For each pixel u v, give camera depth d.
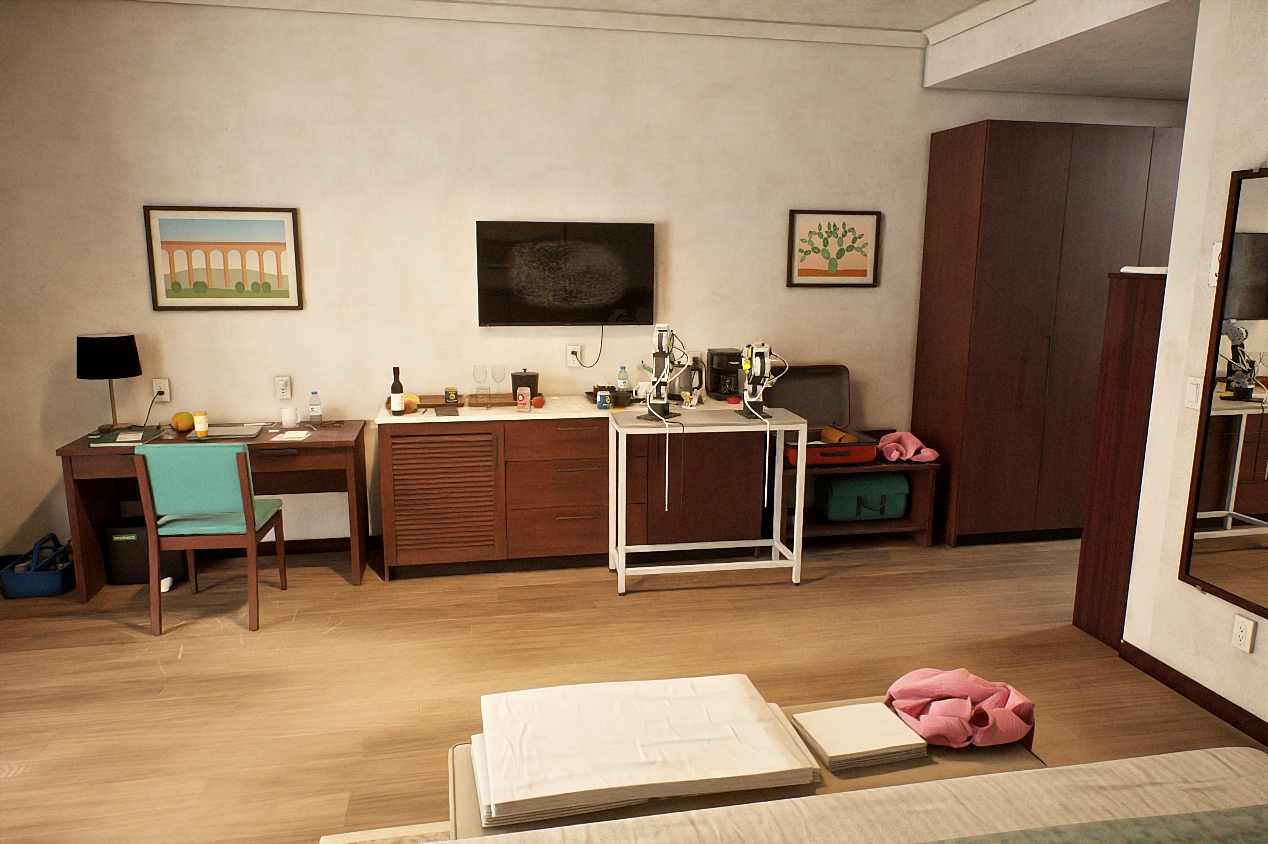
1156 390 3.441
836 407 5.281
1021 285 4.783
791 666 3.562
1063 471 5.062
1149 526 3.497
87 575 4.153
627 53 4.701
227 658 3.591
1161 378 3.414
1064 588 4.428
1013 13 4.237
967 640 3.817
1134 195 4.818
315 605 4.138
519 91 4.627
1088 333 4.923
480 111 4.607
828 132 5.003
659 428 4.150
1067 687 3.406
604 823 1.597
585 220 4.822
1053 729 3.101
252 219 4.474
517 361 4.893
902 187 5.154
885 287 5.252
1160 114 5.401
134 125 4.299
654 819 1.605
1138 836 1.552
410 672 3.484
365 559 4.638
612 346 4.985
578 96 4.692
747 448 4.671
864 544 5.081
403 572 4.485
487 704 2.126
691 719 2.081
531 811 1.771
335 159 4.510
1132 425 3.598
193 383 4.576
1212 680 3.224
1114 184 4.781
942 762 2.071
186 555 4.427
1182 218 3.293
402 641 3.762
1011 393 4.897
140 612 4.042
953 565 4.746
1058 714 3.203
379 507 4.892
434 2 4.406
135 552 4.344
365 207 4.583
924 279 5.246
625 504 4.192
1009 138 4.608
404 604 4.159
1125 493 3.648
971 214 4.750
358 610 4.084
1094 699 3.315
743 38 4.808
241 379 4.620
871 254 5.182
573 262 4.778
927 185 5.183
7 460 4.467
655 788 1.832
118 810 2.610
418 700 3.266
